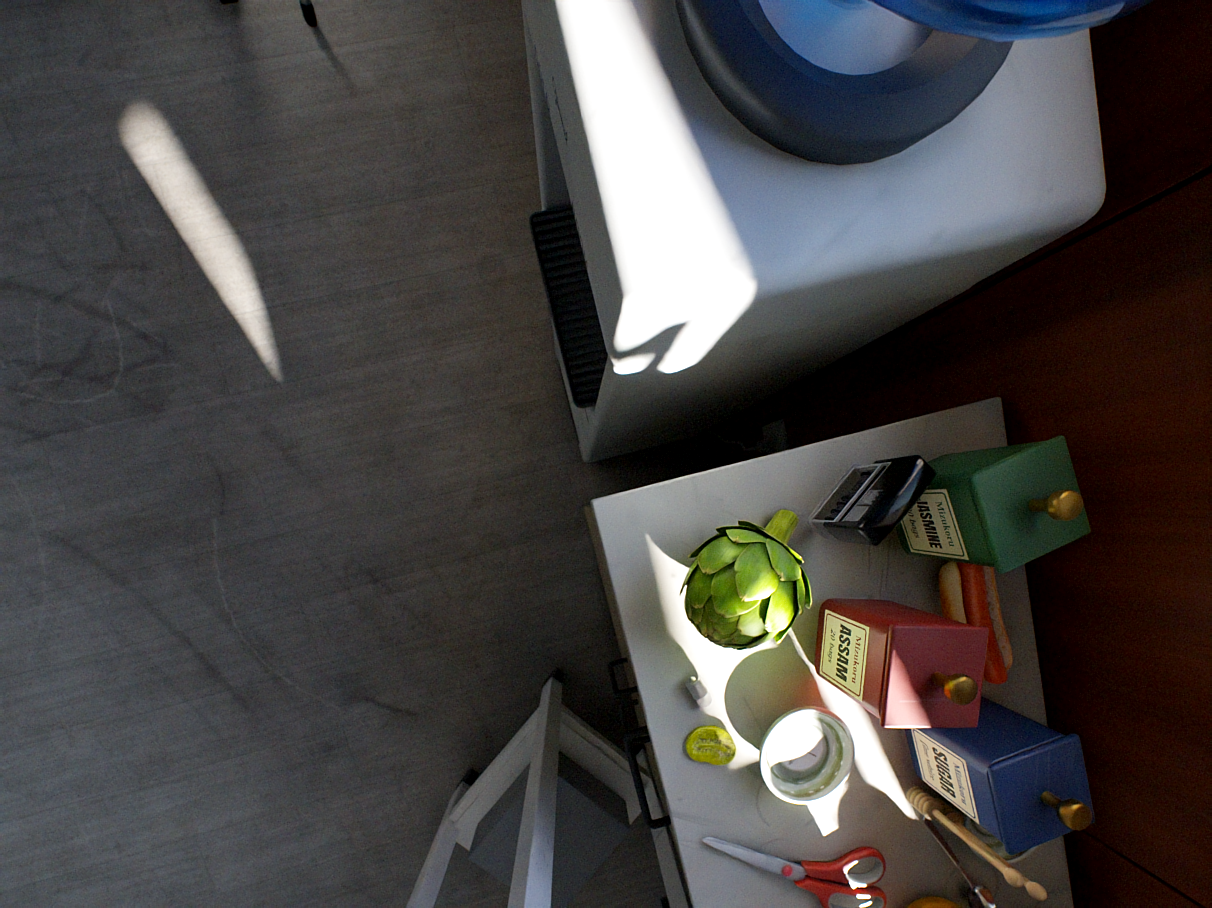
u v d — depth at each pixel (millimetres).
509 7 1090
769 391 697
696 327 300
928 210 269
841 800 457
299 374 1117
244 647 1163
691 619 367
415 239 1116
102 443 1087
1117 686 424
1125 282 346
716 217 257
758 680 436
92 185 1036
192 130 1046
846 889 456
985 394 478
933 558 443
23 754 1132
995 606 423
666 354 347
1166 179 312
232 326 1092
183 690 1157
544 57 298
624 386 418
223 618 1151
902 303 373
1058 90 270
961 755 382
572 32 243
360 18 1060
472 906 1291
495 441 1179
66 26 1004
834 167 261
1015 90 268
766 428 964
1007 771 352
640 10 243
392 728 1221
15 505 1080
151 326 1074
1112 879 477
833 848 461
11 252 1032
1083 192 278
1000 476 329
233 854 1208
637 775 528
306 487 1143
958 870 479
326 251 1098
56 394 1067
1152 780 415
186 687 1157
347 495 1154
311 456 1137
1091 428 392
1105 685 434
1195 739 375
